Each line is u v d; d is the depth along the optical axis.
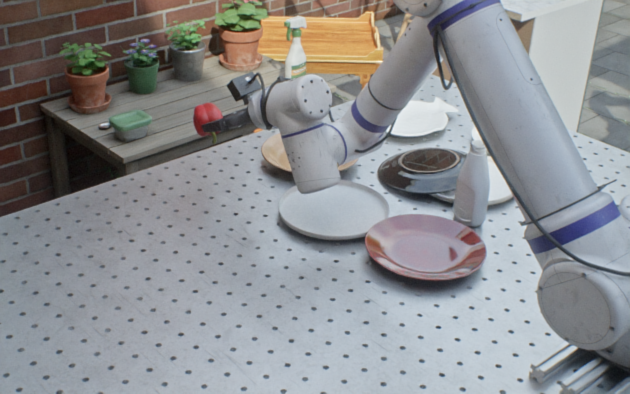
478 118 1.550
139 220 2.132
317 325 1.803
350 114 2.024
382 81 1.911
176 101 2.862
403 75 1.869
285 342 1.753
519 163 1.513
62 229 2.087
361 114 1.990
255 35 3.052
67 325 1.780
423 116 2.675
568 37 3.667
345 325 1.805
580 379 1.650
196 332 1.772
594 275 1.447
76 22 2.806
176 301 1.867
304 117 1.932
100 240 2.064
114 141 2.600
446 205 2.238
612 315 1.441
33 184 2.922
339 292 1.903
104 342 1.737
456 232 2.091
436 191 2.237
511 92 1.506
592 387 1.661
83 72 2.702
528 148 1.502
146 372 1.666
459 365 1.725
